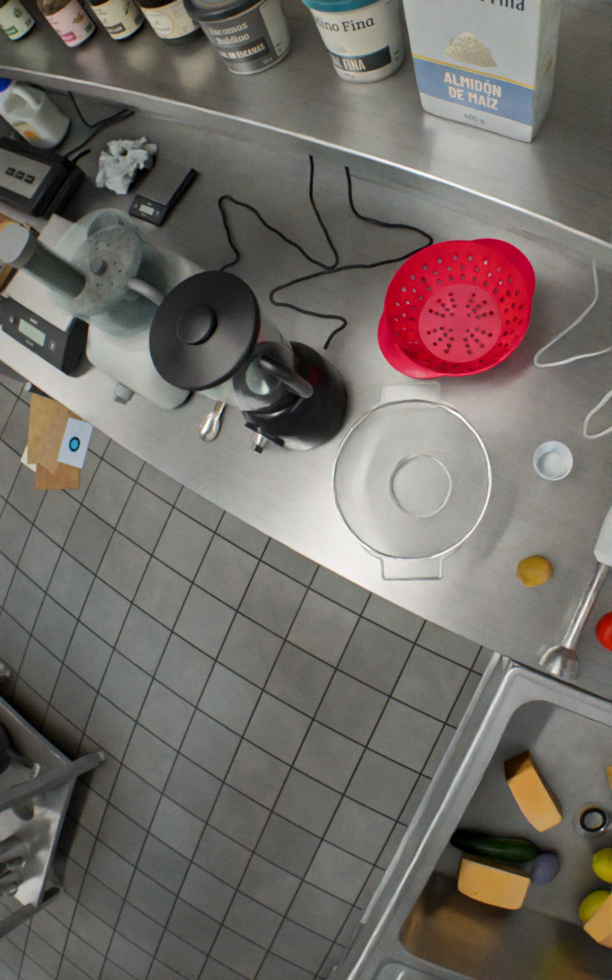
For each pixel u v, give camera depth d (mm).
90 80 467
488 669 1477
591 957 837
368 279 988
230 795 1550
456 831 1005
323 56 456
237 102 445
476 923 854
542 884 928
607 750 1045
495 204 417
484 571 869
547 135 428
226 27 389
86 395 946
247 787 1559
